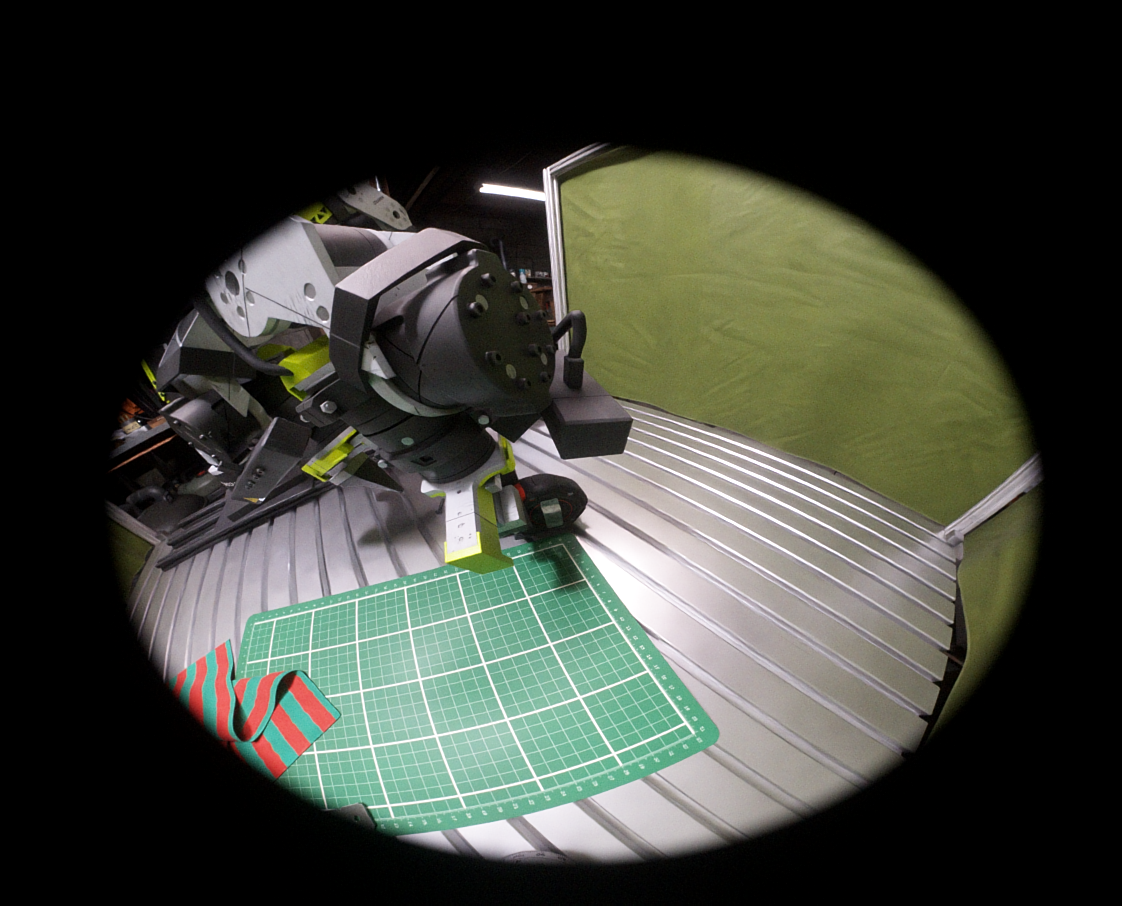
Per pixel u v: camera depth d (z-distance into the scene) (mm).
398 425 115
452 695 146
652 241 293
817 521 266
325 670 150
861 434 288
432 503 316
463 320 58
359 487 354
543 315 90
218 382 101
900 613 162
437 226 1558
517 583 222
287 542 266
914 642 138
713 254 251
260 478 138
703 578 233
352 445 209
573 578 225
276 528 287
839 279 177
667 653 180
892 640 145
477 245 56
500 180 1024
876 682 125
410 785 91
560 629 188
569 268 425
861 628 162
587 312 486
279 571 230
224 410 115
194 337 75
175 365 74
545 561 240
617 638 181
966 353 130
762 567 224
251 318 55
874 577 201
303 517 304
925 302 132
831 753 91
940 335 142
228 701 105
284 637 167
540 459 385
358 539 270
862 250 135
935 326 141
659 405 542
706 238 236
